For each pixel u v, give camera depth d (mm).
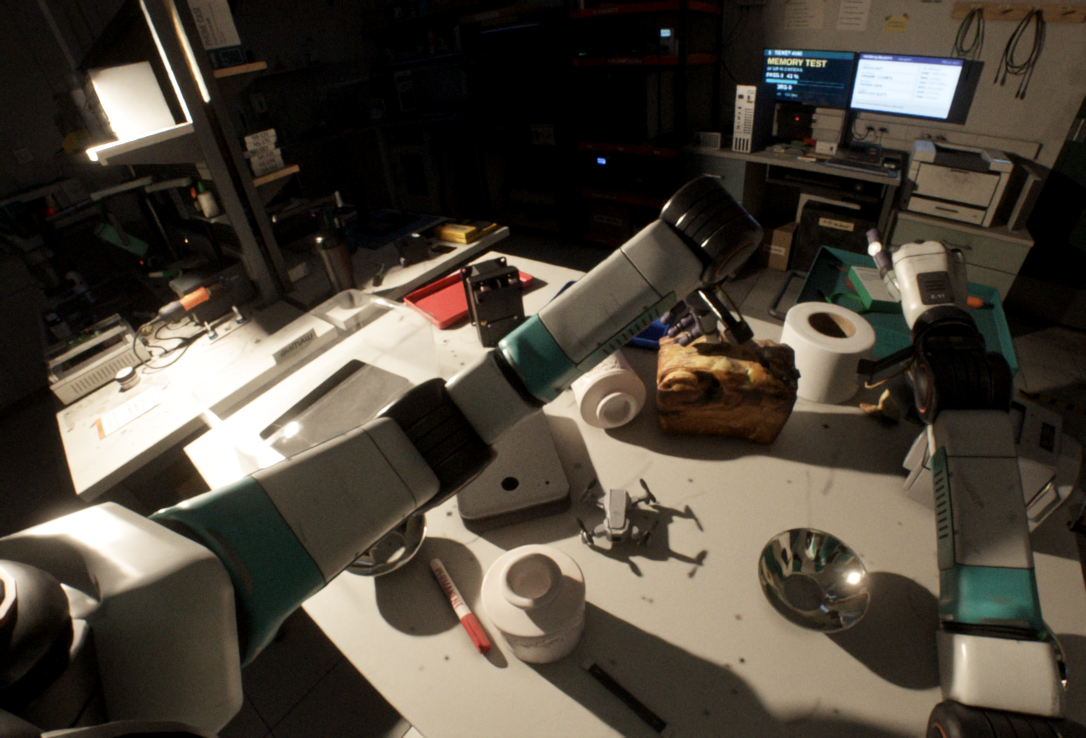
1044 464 398
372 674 441
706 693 403
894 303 907
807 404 708
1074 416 1573
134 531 159
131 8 817
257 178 1093
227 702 163
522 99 3047
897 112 1972
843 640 421
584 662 437
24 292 2139
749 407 613
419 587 524
